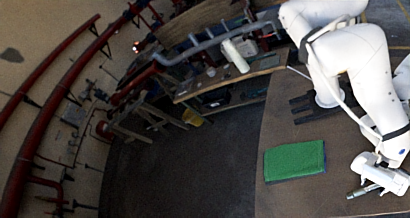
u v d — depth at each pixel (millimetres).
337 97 305
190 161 1610
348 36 252
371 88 348
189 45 1204
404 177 612
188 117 1613
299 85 845
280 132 782
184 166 1599
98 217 1445
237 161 1593
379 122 396
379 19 2098
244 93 1526
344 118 792
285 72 872
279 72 874
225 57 1718
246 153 1610
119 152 1719
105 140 1618
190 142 1665
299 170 718
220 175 1565
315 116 767
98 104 1209
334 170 738
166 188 1545
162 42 906
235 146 1631
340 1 237
